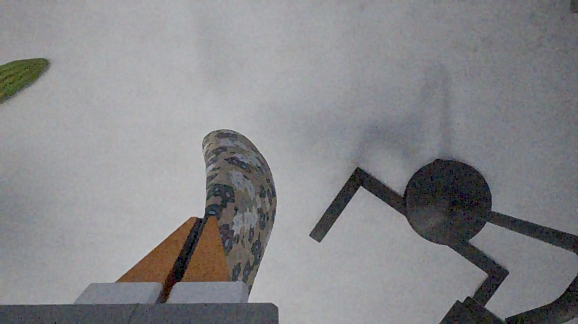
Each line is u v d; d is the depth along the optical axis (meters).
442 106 0.415
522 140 0.415
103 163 0.424
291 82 0.416
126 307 0.062
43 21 0.418
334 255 0.425
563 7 0.407
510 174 0.417
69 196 0.427
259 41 0.415
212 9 0.414
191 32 0.416
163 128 0.421
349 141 0.418
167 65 0.418
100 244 0.429
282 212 0.424
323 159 0.420
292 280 0.427
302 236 0.425
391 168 0.419
